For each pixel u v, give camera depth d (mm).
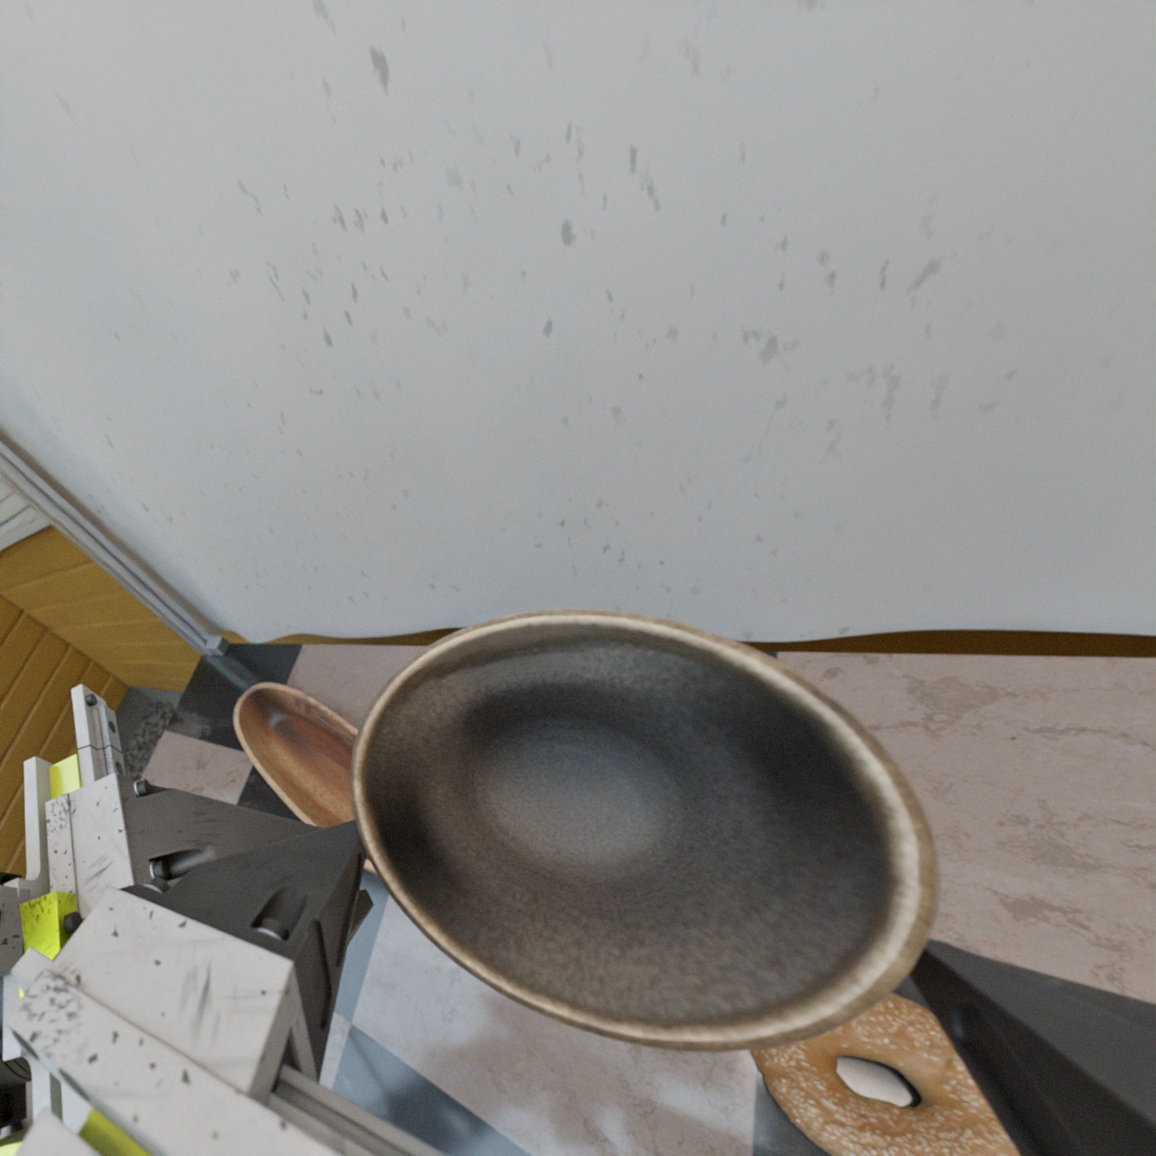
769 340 215
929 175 162
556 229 219
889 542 263
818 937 77
